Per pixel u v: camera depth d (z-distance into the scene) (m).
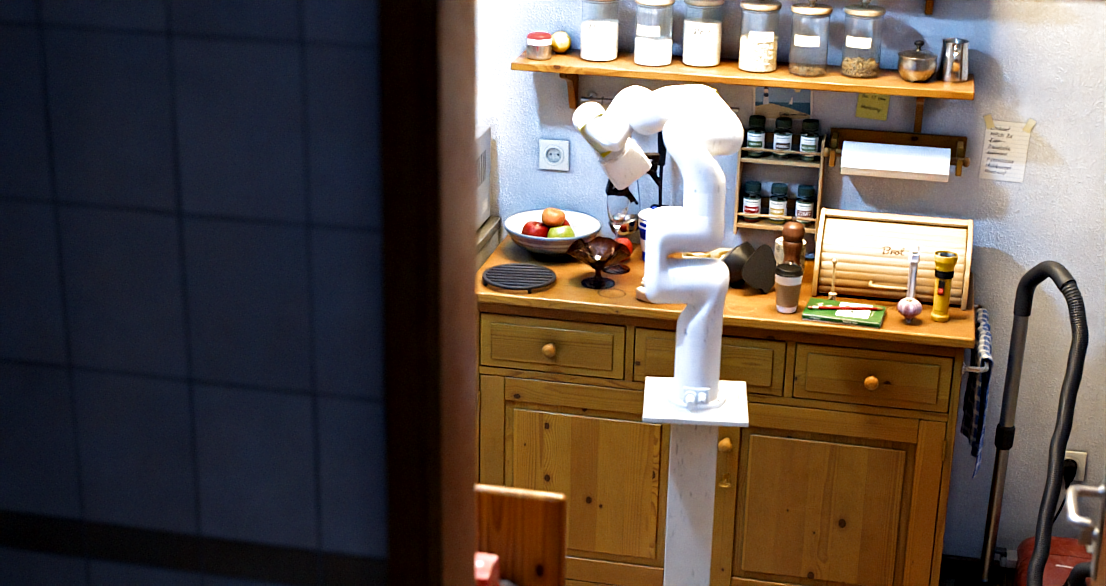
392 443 1.908
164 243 1.920
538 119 4.385
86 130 1.894
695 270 3.490
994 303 4.281
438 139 1.779
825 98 4.201
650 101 3.581
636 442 4.132
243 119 1.847
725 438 4.071
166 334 1.960
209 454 2.002
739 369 4.000
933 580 4.078
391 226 1.818
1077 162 4.117
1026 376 4.326
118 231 1.928
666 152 4.339
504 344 4.115
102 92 1.874
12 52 1.882
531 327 4.084
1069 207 4.158
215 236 1.903
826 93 4.197
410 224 1.813
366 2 1.771
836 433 4.006
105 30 1.849
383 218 1.818
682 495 3.654
